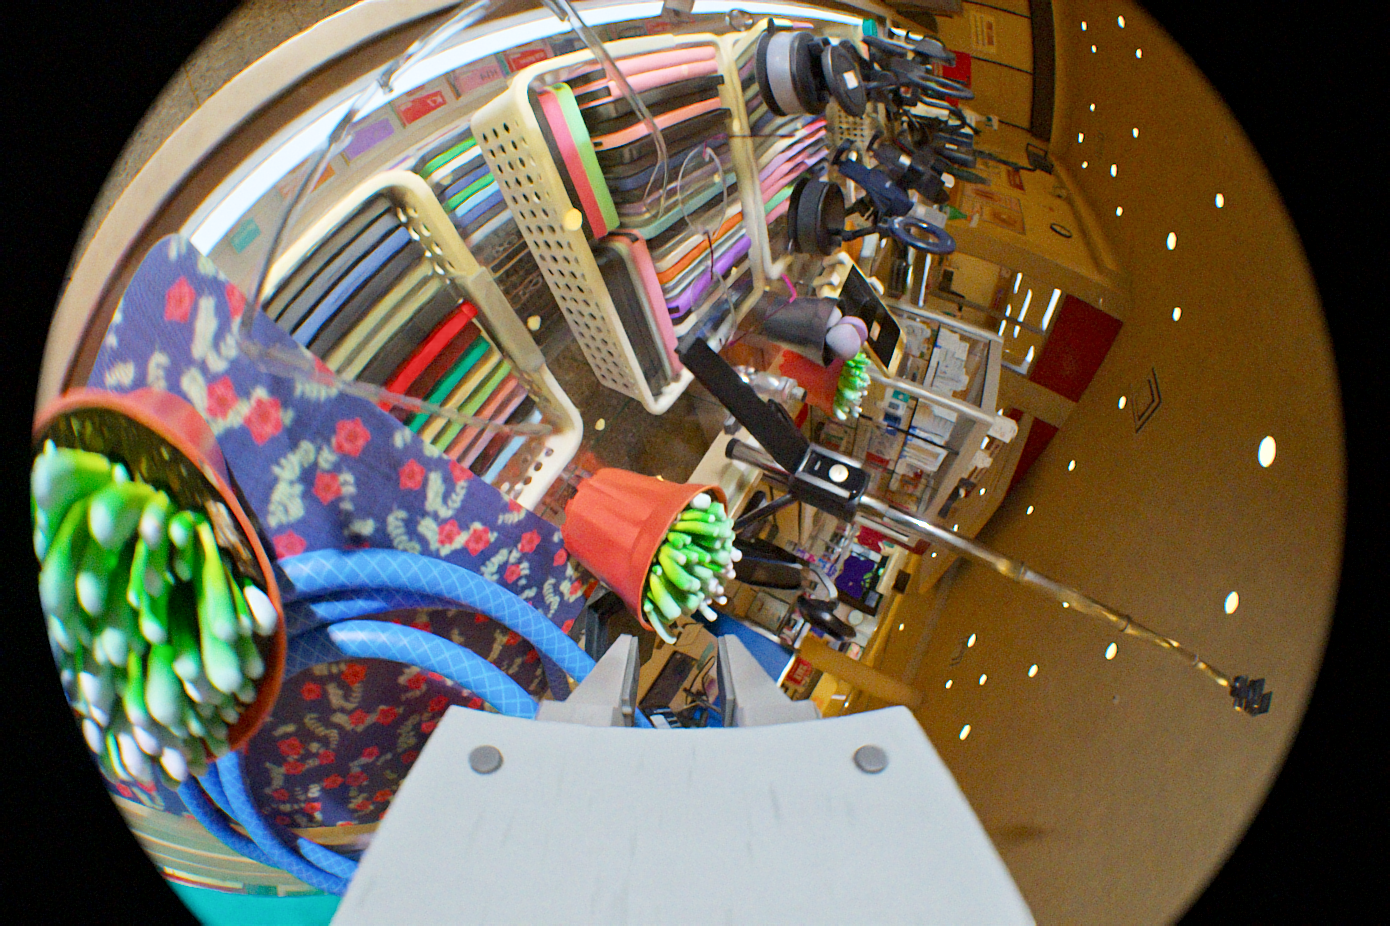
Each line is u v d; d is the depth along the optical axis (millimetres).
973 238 3259
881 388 1395
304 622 91
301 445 89
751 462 313
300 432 88
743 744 61
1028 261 2984
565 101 186
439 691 174
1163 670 1016
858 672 6346
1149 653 1229
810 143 381
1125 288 2345
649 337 363
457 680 127
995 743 2707
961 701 4159
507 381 264
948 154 583
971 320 9653
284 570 84
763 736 63
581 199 246
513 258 383
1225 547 760
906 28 388
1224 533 793
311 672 105
